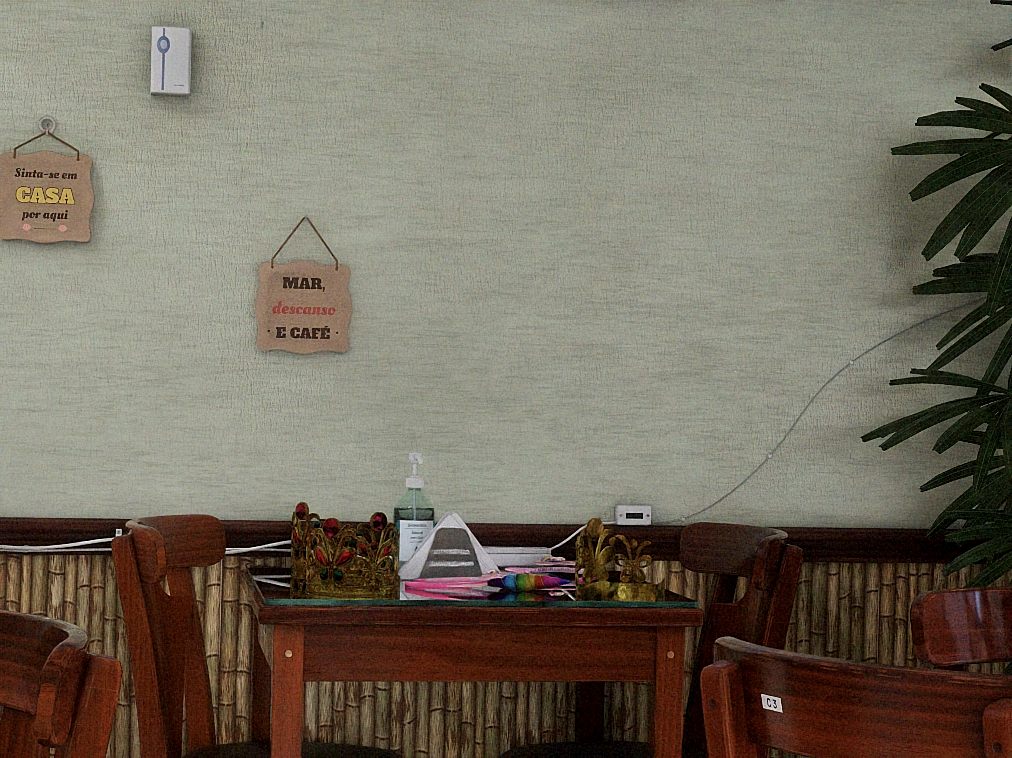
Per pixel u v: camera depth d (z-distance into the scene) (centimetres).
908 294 415.4
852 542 411.5
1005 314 374.8
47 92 390.1
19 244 389.3
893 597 414.5
